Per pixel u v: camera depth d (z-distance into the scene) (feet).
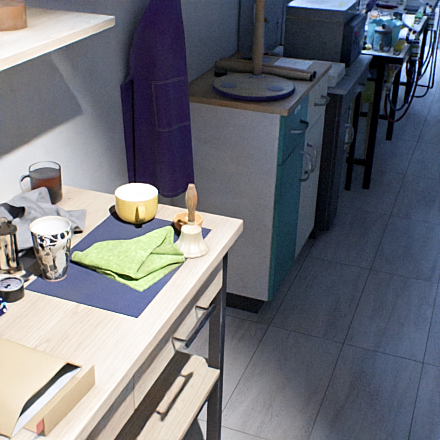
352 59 11.482
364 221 12.333
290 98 8.696
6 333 4.300
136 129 7.896
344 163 12.894
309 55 11.499
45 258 4.701
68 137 6.707
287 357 8.903
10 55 4.274
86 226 5.568
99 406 3.757
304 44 11.455
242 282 9.577
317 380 8.520
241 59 9.846
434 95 19.175
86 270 4.959
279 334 9.332
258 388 8.368
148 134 7.982
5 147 5.812
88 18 5.286
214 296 5.693
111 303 4.599
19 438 3.528
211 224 5.645
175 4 7.507
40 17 5.281
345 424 7.862
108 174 7.611
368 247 11.500
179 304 4.648
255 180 8.864
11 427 3.529
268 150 8.629
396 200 13.132
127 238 5.389
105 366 4.042
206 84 9.159
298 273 10.727
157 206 5.628
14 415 3.548
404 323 9.617
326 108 10.665
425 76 20.879
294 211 9.858
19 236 5.215
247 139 8.673
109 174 7.632
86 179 7.179
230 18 10.322
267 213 8.995
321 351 9.027
